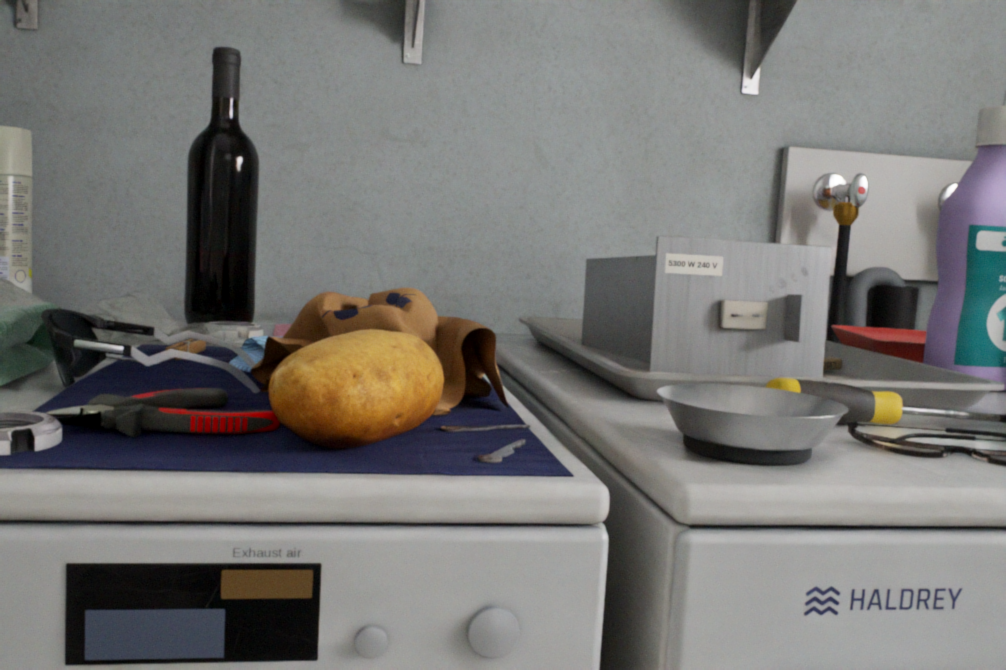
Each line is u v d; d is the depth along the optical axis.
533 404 0.852
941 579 0.521
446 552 0.471
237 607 0.456
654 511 0.528
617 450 0.599
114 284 1.261
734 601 0.501
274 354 0.684
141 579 0.447
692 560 0.494
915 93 1.420
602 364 0.777
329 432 0.491
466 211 1.328
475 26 1.301
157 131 1.247
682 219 1.382
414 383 0.527
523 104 1.324
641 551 0.545
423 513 0.470
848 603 0.513
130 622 0.448
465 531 0.475
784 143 1.395
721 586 0.499
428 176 1.313
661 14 1.342
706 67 1.362
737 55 1.367
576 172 1.348
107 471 0.455
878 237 1.419
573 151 1.343
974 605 0.526
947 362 0.921
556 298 1.364
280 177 1.280
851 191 1.317
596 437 0.646
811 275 0.825
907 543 0.515
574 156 1.344
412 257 1.323
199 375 0.735
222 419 0.534
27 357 0.683
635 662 0.548
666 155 1.367
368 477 0.472
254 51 1.256
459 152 1.317
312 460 0.494
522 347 1.056
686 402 0.618
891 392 0.702
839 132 1.407
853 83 1.402
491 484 0.478
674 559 0.502
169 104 1.246
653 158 1.364
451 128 1.311
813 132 1.400
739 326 0.809
